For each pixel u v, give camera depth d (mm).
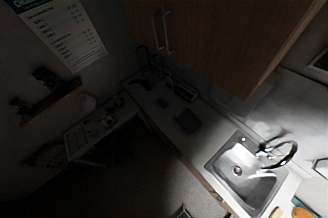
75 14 719
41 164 1326
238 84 322
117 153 1732
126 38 1087
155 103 1116
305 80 358
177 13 331
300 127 459
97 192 1512
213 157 759
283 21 161
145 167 1634
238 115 652
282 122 525
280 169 630
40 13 604
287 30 164
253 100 505
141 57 1355
